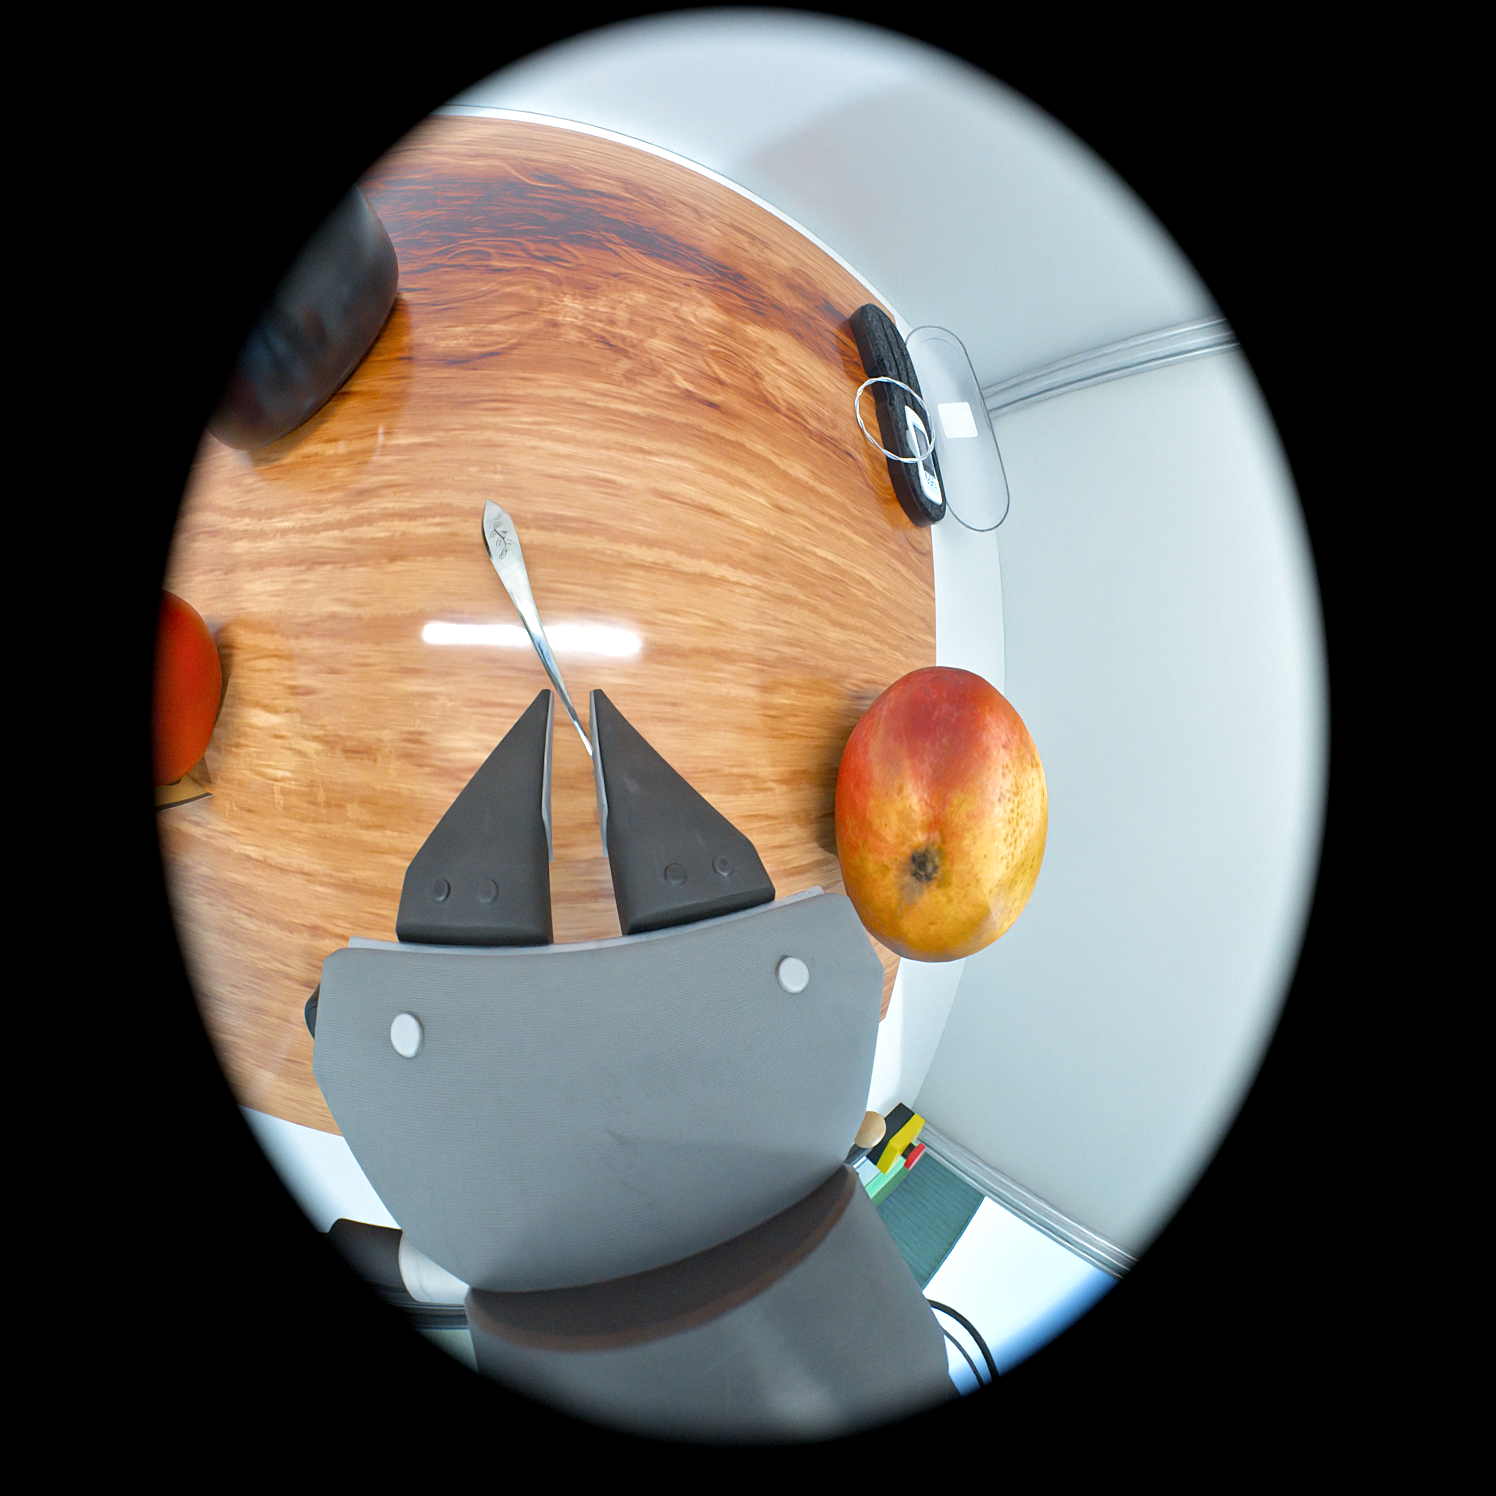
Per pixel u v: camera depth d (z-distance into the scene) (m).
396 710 0.084
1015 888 0.100
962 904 0.107
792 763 0.178
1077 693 0.272
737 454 0.153
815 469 0.179
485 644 0.104
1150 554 0.163
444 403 0.077
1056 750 0.297
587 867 0.128
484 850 0.054
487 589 0.102
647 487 0.132
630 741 0.098
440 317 0.062
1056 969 0.251
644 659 0.137
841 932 0.062
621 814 0.076
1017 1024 0.277
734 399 0.149
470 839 0.054
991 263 0.133
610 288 0.105
